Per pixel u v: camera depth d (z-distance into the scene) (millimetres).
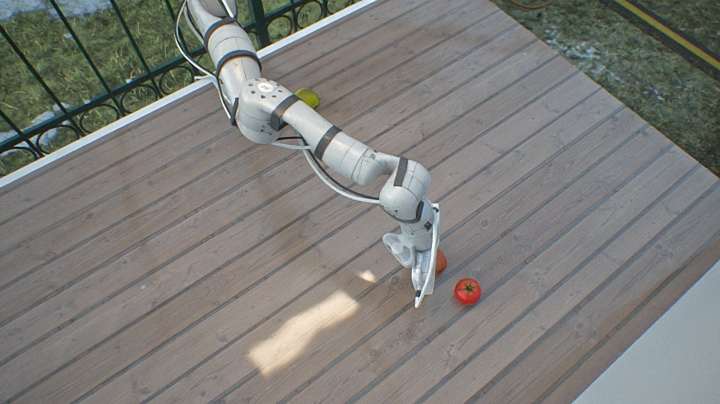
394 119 1416
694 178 1331
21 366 1064
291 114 913
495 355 1092
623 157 1362
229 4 1185
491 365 1081
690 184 1322
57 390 1042
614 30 2782
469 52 1554
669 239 1239
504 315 1137
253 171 1322
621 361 1022
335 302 1146
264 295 1152
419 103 1447
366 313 1134
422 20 1623
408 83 1485
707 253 1222
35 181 1296
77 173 1310
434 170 1332
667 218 1269
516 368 1078
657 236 1243
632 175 1333
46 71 2558
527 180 1320
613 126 1416
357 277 1177
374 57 1537
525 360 1087
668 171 1341
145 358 1077
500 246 1223
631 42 2736
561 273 1190
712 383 492
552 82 1496
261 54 1540
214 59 1053
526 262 1203
